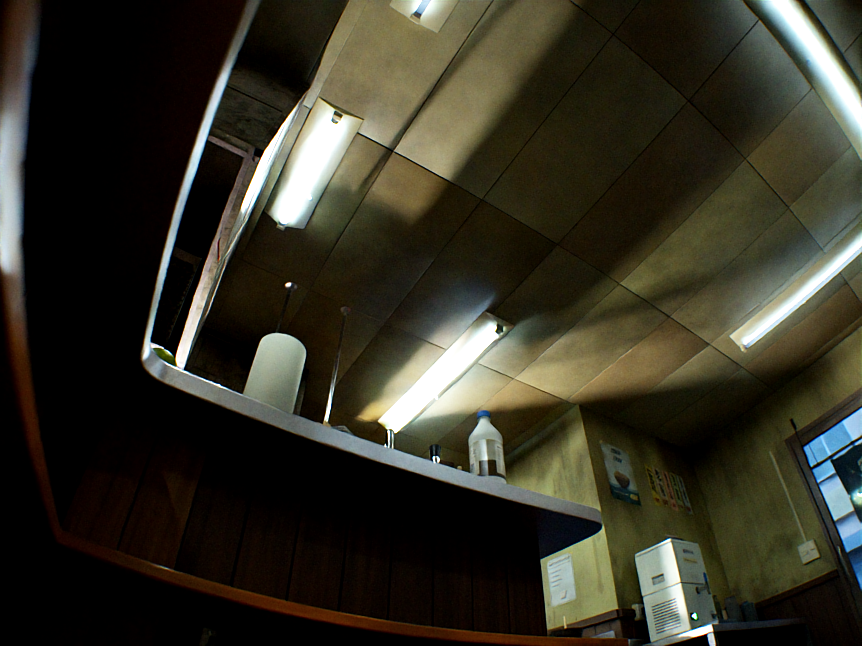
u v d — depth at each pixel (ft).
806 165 6.123
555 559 8.824
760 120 5.759
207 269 5.359
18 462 1.104
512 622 2.991
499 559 3.317
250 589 2.342
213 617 2.141
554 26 5.269
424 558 3.027
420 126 6.300
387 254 7.788
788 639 7.045
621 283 7.990
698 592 6.610
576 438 9.911
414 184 6.914
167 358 2.686
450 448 11.683
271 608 1.988
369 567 2.794
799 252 7.260
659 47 5.289
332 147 6.430
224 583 2.295
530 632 2.997
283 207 7.073
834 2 4.407
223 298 8.557
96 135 1.467
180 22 1.223
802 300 7.696
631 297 8.193
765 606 7.876
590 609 7.490
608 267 7.772
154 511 2.340
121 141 1.488
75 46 1.119
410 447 11.705
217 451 2.791
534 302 8.368
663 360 9.304
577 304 8.361
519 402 10.327
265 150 4.386
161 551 2.221
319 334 9.097
